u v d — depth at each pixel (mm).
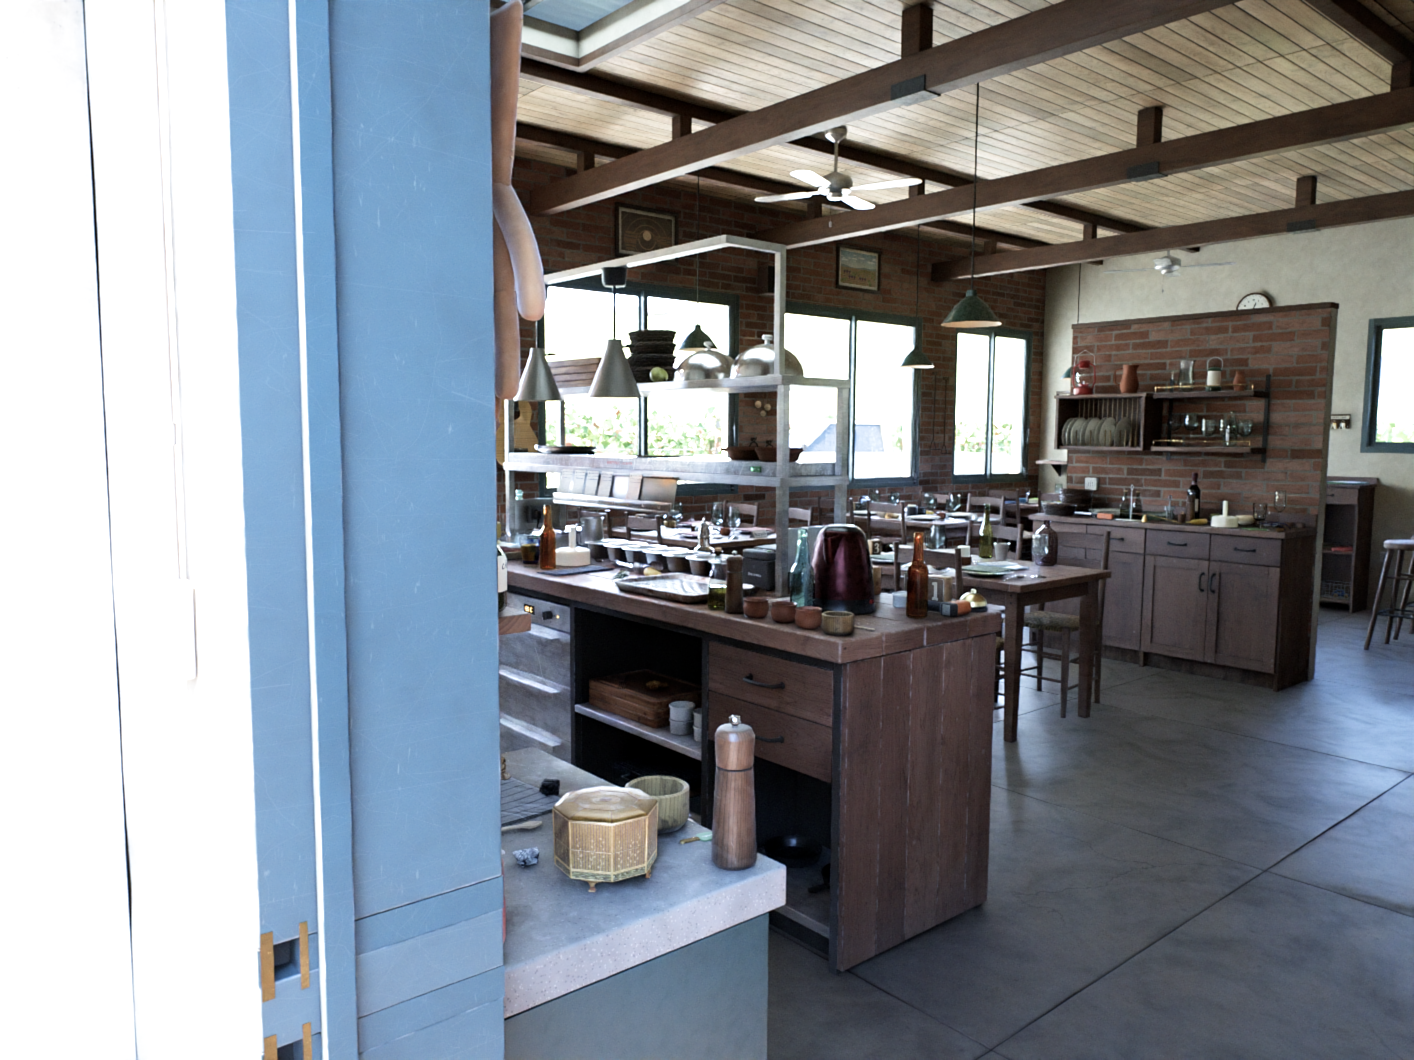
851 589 2892
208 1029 882
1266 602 5667
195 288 772
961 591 4504
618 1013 1062
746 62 4874
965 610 2904
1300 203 6942
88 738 1098
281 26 701
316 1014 772
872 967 2700
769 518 8257
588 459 4038
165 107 820
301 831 753
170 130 811
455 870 838
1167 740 4747
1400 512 8227
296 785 748
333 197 722
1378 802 3954
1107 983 2629
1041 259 8465
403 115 761
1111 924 2948
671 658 3754
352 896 770
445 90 781
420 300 781
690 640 3661
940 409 9582
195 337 782
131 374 976
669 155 5493
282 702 737
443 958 837
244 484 709
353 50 734
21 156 1022
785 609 2756
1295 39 4552
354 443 757
